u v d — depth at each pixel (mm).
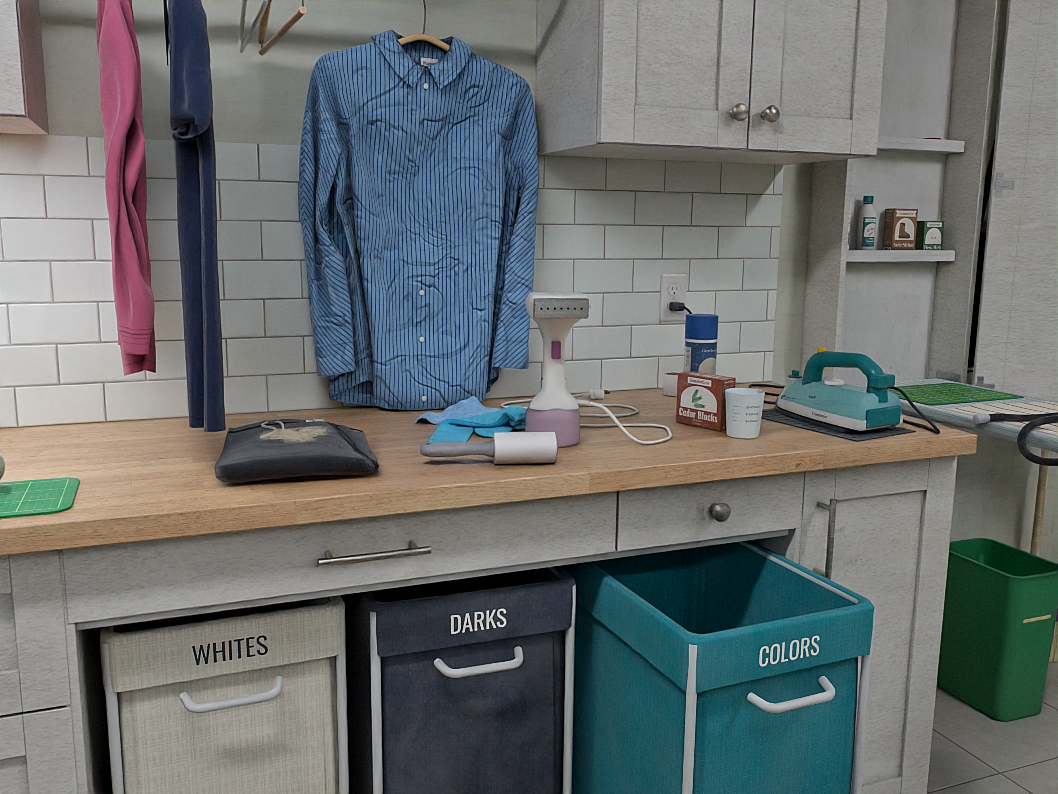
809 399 1853
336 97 1783
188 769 1432
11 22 1372
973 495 2714
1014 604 2428
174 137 1338
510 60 1995
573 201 2093
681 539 1616
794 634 1432
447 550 1456
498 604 1537
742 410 1704
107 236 1757
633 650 1544
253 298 1873
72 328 1760
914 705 1893
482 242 1931
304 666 1481
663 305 2216
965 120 2392
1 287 1706
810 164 2319
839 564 1768
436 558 1452
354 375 1918
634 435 1739
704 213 2222
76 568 1259
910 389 2292
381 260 1882
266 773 1482
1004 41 2288
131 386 1815
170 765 1420
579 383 2173
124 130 1282
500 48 1983
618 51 1731
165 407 1845
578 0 1799
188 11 1313
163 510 1255
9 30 1373
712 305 2272
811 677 1480
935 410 2048
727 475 1577
